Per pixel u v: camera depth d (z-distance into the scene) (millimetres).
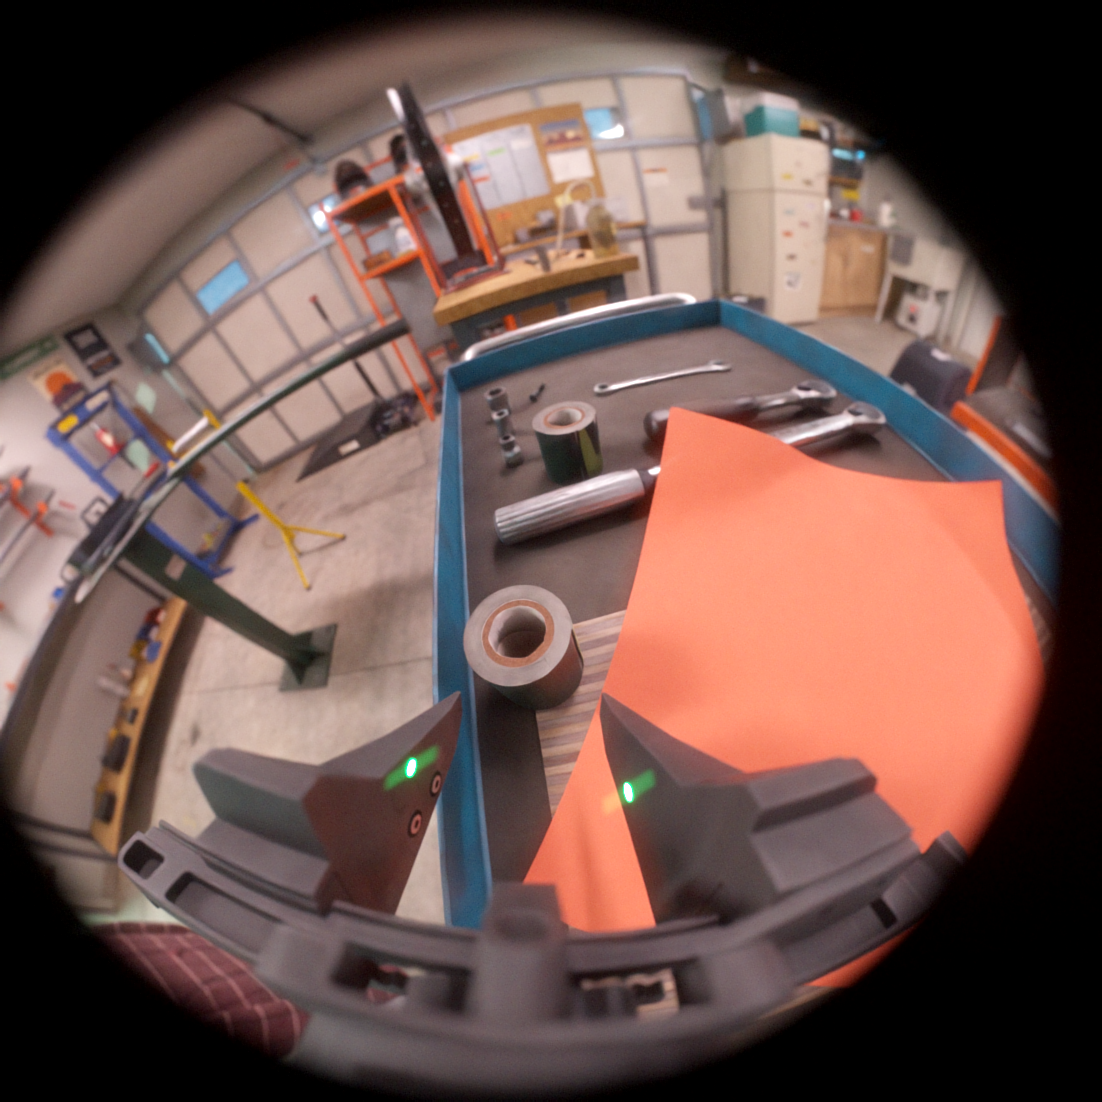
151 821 940
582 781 135
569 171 1409
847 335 1607
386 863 57
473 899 101
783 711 120
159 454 1754
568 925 94
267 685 1290
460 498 293
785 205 1144
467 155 1300
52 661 930
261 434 2803
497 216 1652
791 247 1370
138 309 1528
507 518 223
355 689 1149
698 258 1946
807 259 1409
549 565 221
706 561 183
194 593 836
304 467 2630
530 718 164
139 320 1598
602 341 413
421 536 1557
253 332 2067
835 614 133
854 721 101
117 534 572
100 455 1445
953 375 695
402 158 1184
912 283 1234
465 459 333
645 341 399
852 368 204
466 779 141
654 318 386
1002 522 90
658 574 189
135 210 718
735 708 130
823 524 165
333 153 1185
